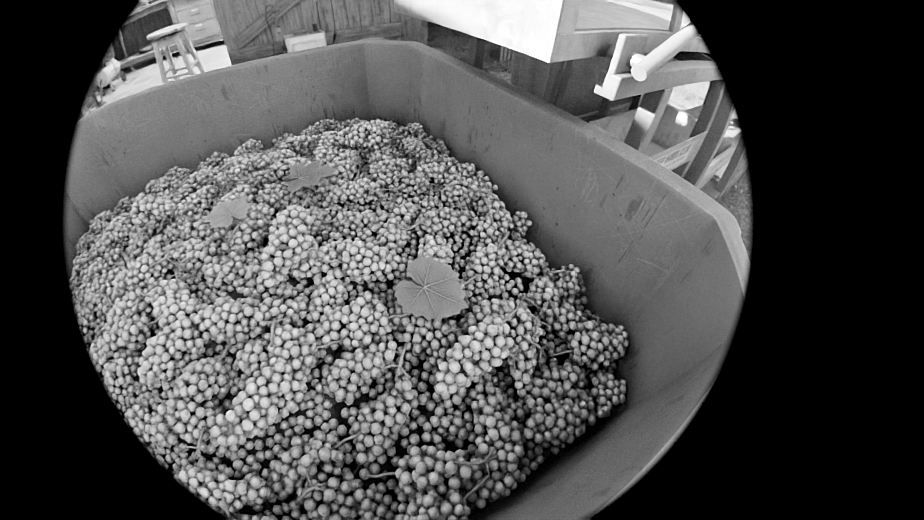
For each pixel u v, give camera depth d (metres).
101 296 0.517
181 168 0.873
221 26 2.356
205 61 3.638
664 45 0.316
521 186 0.636
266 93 0.879
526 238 0.674
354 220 0.591
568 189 0.525
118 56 3.878
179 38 2.478
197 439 0.357
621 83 0.343
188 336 0.402
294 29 2.649
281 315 0.455
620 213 0.444
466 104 0.719
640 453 0.181
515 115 0.586
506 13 0.355
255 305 0.466
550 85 0.989
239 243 0.528
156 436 0.319
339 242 0.525
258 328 0.437
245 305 0.440
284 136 0.952
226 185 0.723
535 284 0.525
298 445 0.341
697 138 0.596
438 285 0.455
